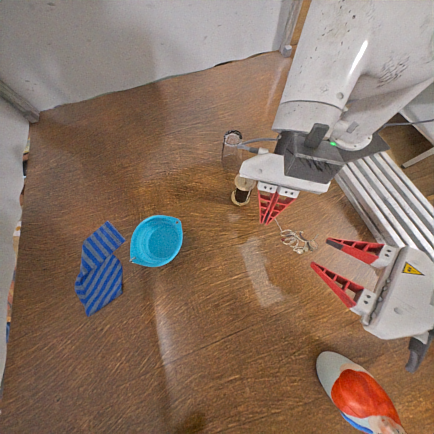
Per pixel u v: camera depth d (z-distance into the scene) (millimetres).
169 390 306
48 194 465
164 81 616
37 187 475
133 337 338
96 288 369
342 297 199
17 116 535
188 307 353
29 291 377
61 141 533
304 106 156
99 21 444
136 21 471
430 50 129
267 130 514
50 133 547
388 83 156
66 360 329
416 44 128
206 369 315
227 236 403
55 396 310
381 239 372
